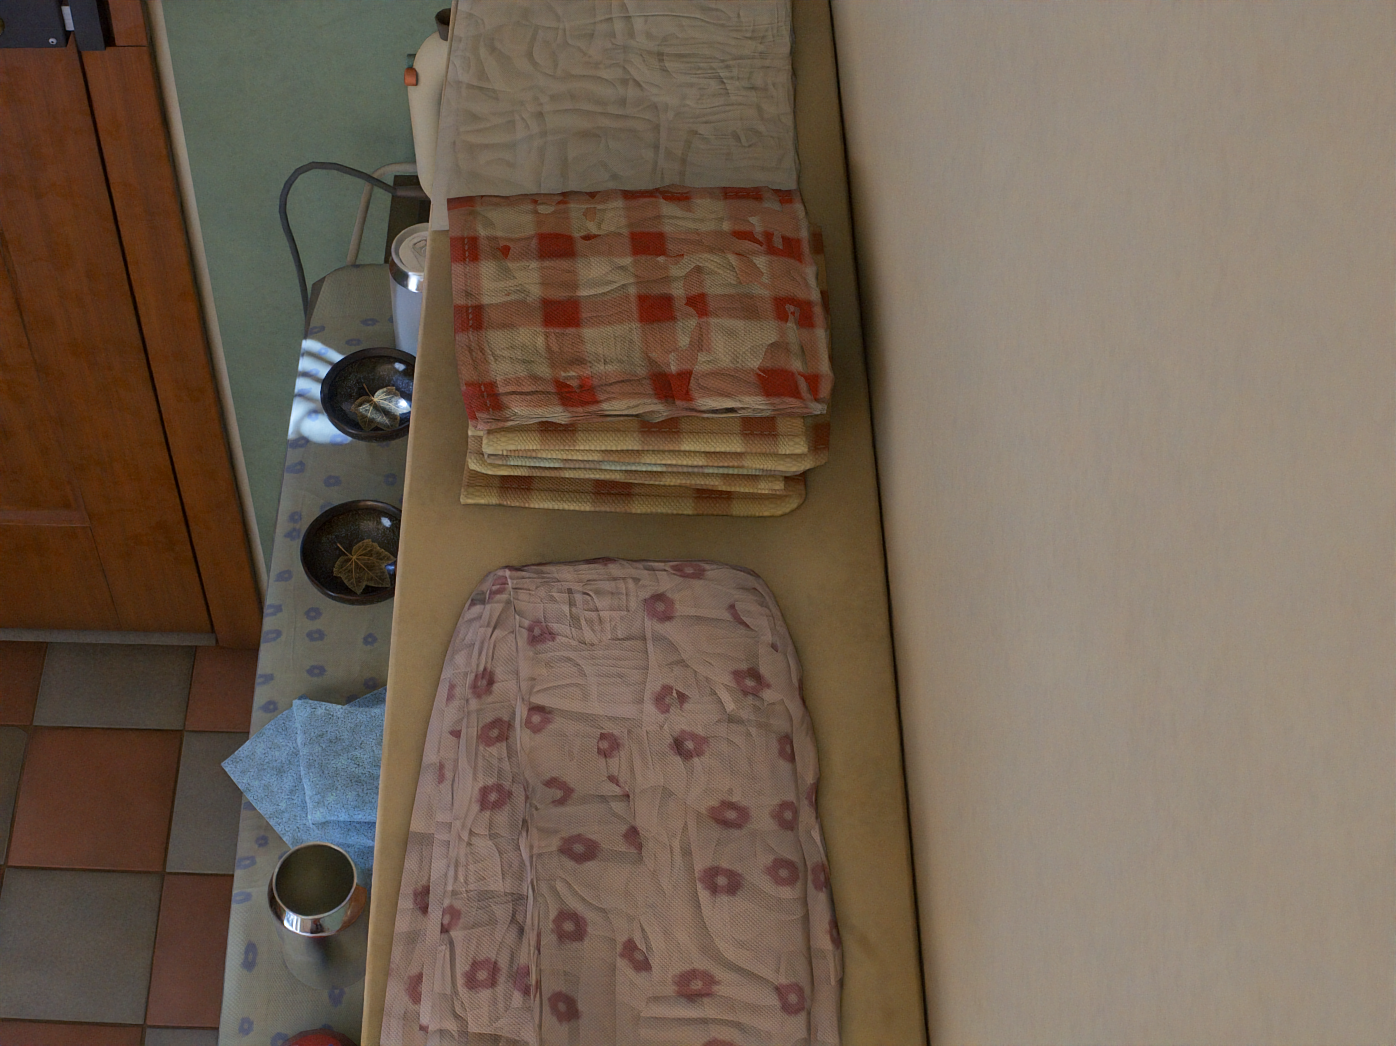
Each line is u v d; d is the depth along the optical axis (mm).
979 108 632
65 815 2358
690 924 686
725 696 743
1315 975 324
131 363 2100
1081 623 492
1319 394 331
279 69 1778
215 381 2123
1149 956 423
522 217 863
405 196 1776
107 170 1872
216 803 2384
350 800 1368
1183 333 410
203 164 1869
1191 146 405
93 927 2271
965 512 646
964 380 652
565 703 735
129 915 2285
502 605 766
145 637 2519
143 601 2461
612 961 672
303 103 1812
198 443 2187
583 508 812
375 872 709
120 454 2224
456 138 936
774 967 684
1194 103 403
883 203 837
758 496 820
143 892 2304
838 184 941
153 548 2371
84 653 2502
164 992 2228
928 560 714
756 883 699
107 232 1940
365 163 1876
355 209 1925
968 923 623
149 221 1908
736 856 705
